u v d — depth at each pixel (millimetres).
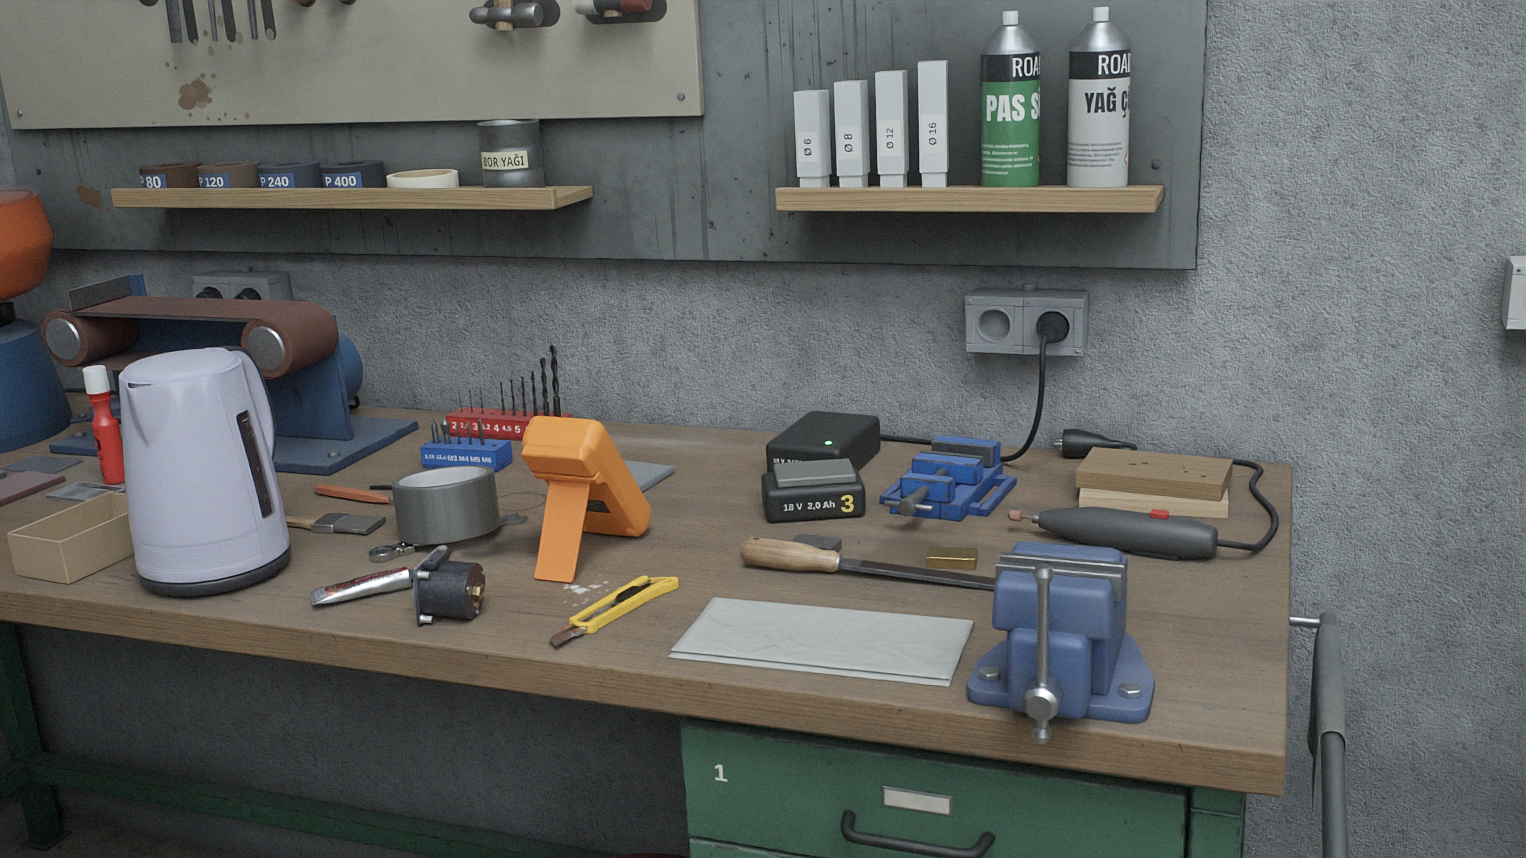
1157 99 1604
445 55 1882
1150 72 1598
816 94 1671
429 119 1919
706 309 1920
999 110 1588
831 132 1748
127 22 2044
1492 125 1529
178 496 1433
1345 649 1757
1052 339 1677
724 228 1835
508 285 2017
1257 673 1203
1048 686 1080
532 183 1838
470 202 1826
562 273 1981
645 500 1561
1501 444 1623
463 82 1885
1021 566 1135
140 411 1405
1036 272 1749
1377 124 1568
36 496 1821
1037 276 1750
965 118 1686
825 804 1282
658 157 1838
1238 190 1639
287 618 1414
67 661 2580
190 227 2137
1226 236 1658
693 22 1749
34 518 1740
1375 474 1681
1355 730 1783
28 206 2011
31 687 2636
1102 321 1739
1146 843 1182
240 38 1985
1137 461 1622
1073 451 1744
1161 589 1375
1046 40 1627
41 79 2129
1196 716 1139
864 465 1773
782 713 1226
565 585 1458
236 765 2508
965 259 1737
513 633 1354
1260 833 1870
